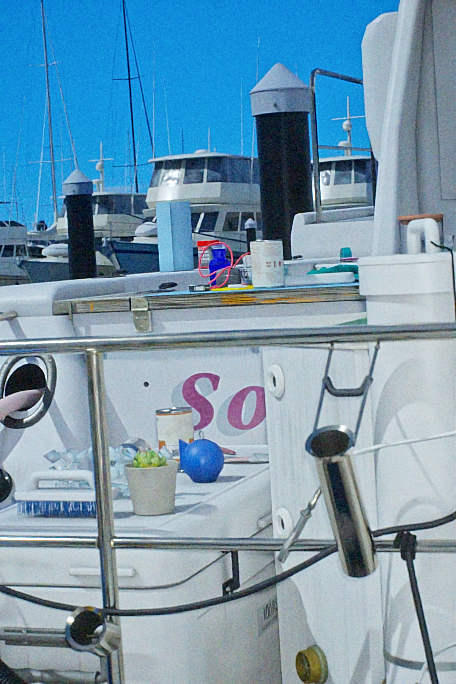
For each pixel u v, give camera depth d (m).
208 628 2.287
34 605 2.218
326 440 1.788
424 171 6.134
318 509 2.290
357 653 2.213
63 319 3.395
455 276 1.899
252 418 3.282
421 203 6.150
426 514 1.928
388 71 6.191
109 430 3.406
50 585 2.210
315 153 6.676
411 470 1.931
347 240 6.549
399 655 1.972
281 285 3.288
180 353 3.329
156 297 3.322
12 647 2.244
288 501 2.383
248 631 2.474
